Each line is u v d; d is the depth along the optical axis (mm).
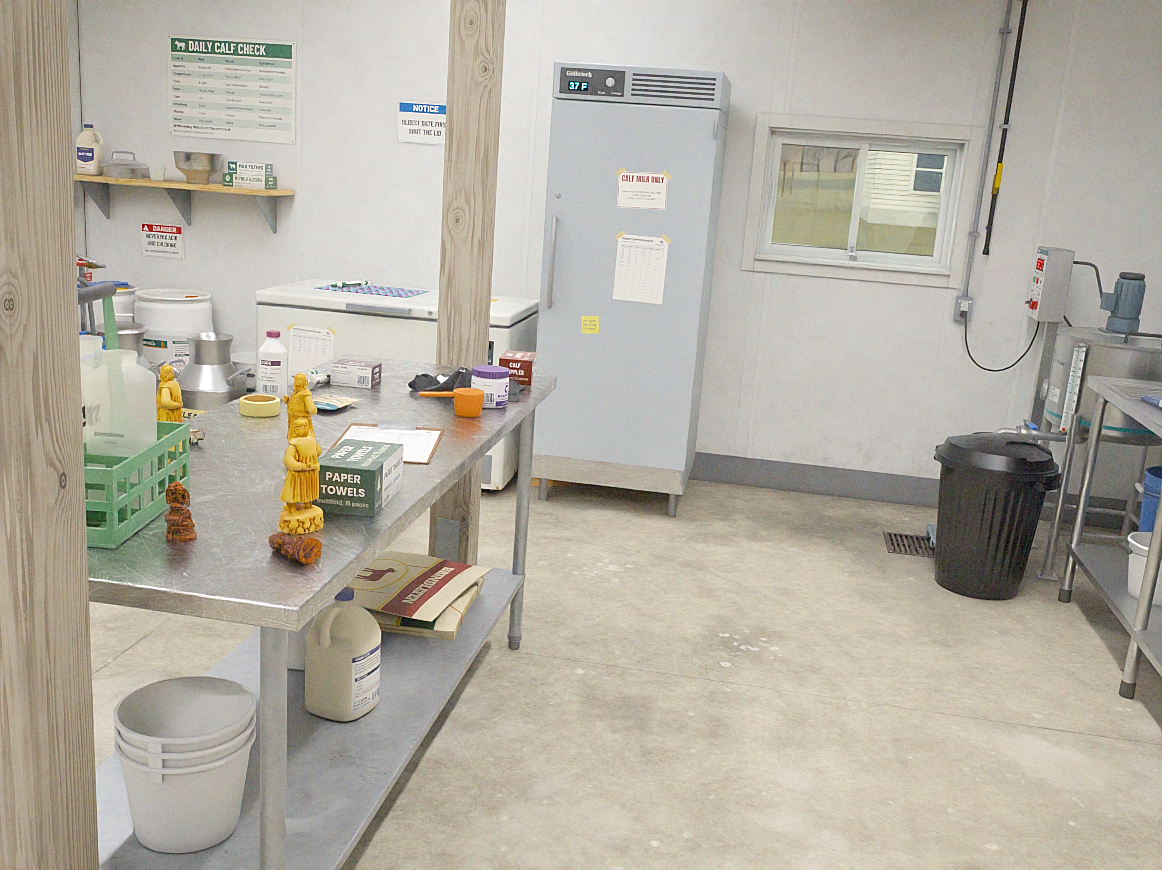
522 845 2621
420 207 5707
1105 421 4486
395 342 5122
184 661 3406
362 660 2582
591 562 4488
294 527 1934
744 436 5676
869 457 5587
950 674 3700
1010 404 5407
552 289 4910
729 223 5452
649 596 4180
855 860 2655
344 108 5661
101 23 5787
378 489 2070
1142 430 4452
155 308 5626
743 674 3591
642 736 3157
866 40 5156
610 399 4976
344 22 5564
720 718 3293
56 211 1430
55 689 1543
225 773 2070
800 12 5178
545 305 4932
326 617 2557
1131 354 4399
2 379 1387
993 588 4365
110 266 6086
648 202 4751
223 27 5677
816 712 3372
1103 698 3605
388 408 2914
